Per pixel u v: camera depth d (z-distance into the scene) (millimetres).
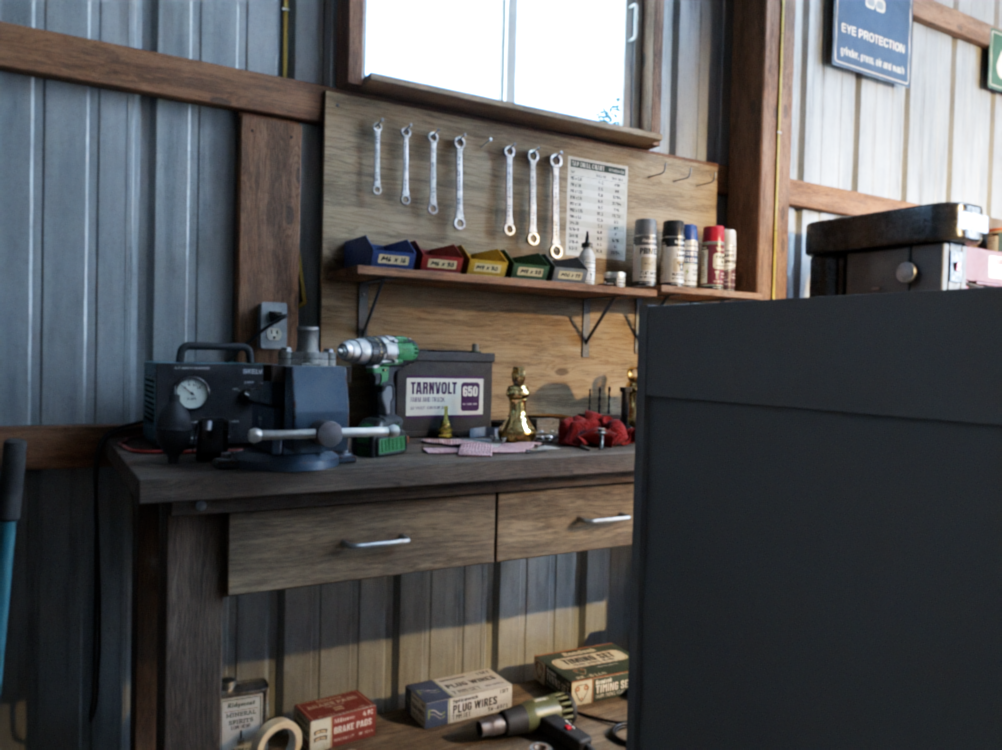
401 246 1892
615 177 2353
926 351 661
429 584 2152
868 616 711
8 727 1663
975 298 628
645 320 953
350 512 1407
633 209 2392
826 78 2896
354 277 1843
